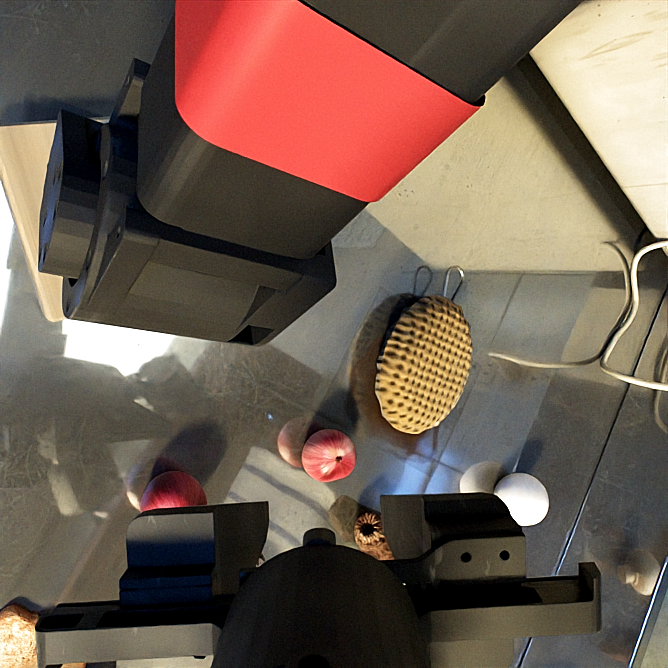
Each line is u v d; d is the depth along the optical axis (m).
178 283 0.153
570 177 0.484
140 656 0.159
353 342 0.368
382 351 0.369
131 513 0.295
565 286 0.496
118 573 0.295
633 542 0.496
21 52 0.247
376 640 0.116
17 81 0.247
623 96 0.405
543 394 0.494
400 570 0.166
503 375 0.459
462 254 0.418
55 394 0.269
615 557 0.501
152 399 0.296
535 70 0.443
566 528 0.537
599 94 0.413
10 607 0.265
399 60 0.096
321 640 0.111
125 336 0.284
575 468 0.535
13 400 0.259
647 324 0.586
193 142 0.109
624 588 0.483
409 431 0.377
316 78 0.096
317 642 0.111
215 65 0.095
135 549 0.177
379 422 0.387
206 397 0.313
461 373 0.385
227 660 0.118
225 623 0.146
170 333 0.173
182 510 0.180
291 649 0.109
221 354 0.315
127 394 0.288
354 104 0.103
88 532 0.284
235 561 0.200
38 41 0.250
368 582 0.140
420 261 0.394
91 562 0.286
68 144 0.159
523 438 0.484
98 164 0.168
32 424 0.264
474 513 0.180
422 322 0.362
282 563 0.148
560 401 0.510
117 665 0.165
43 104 0.253
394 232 0.378
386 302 0.380
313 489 0.361
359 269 0.364
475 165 0.416
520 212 0.451
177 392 0.303
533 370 0.482
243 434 0.328
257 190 0.123
